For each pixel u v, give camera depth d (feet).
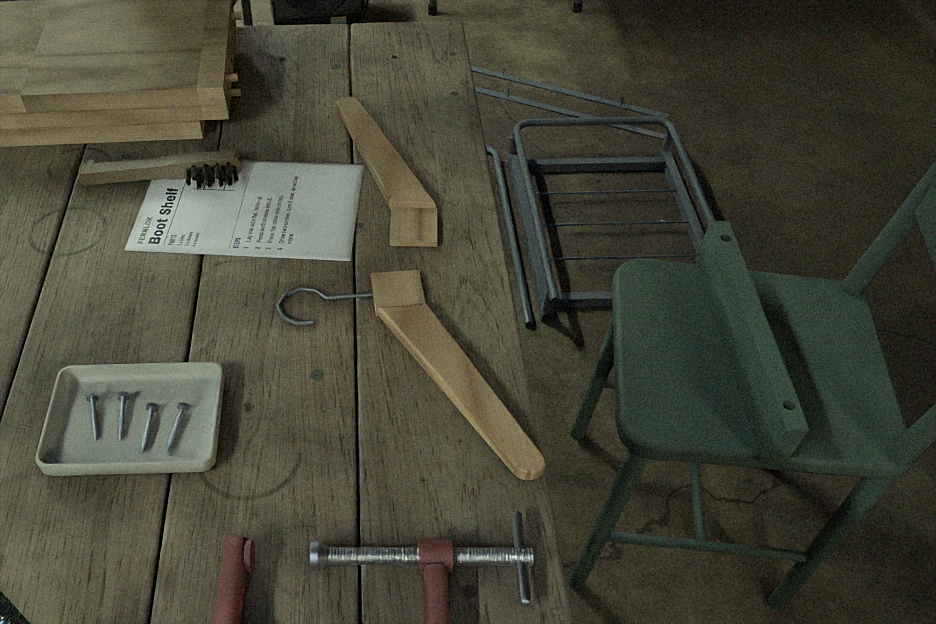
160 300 2.255
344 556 1.715
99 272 2.324
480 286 2.283
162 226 2.441
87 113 2.624
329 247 2.382
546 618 1.692
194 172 2.517
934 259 3.384
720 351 3.784
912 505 5.028
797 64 8.067
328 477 1.903
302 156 2.649
